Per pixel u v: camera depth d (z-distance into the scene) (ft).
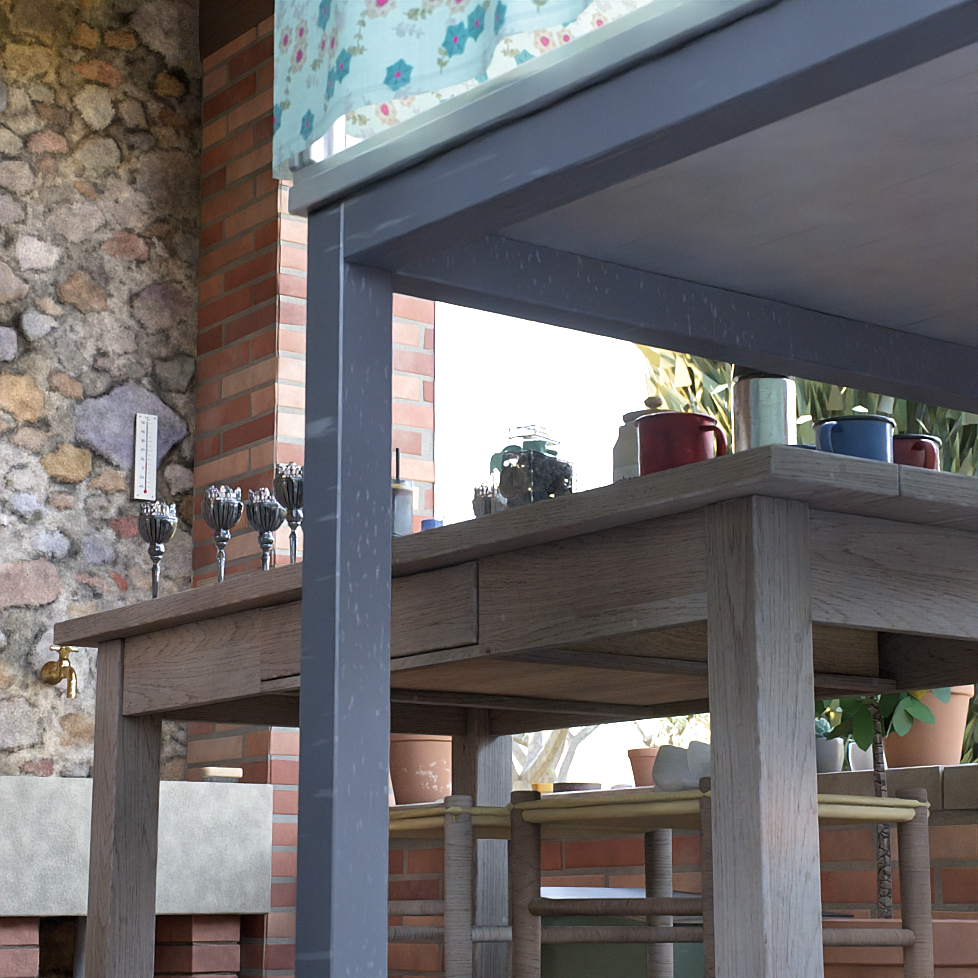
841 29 3.869
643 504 7.373
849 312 6.050
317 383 5.072
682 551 7.426
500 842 11.888
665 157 4.372
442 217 4.755
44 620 16.968
